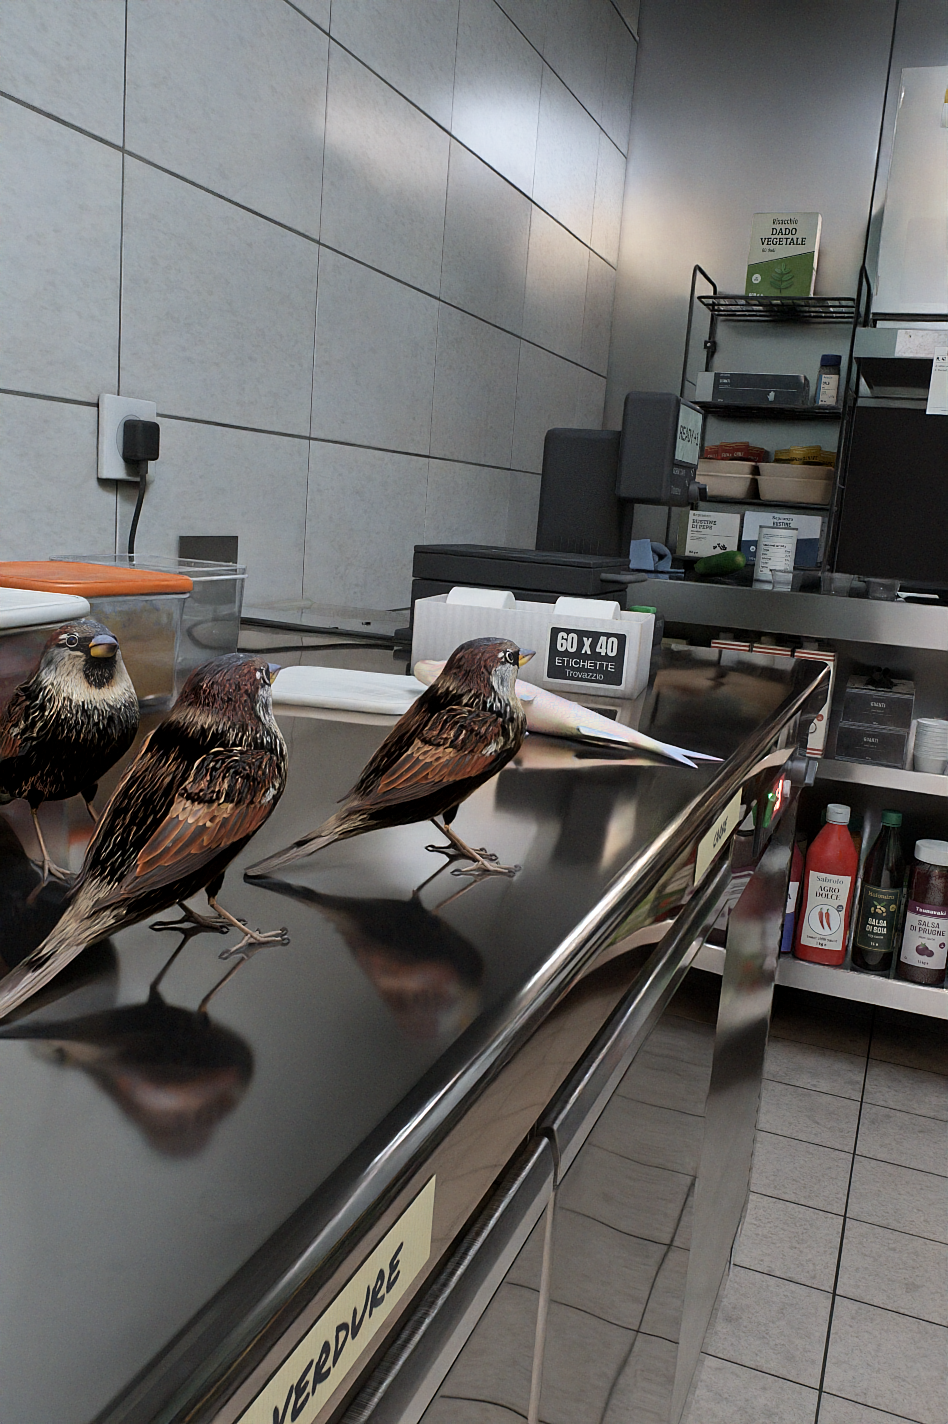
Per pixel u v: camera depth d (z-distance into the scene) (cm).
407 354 182.8
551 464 136.8
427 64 175.8
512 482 234.3
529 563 117.4
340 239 159.0
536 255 229.7
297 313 151.5
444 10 178.7
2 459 107.8
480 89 194.8
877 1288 164.6
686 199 273.7
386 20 162.6
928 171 201.5
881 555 371.2
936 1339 155.0
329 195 154.8
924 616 200.5
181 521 134.4
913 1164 197.7
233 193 135.2
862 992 215.3
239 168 135.6
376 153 165.1
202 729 37.6
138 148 119.3
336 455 166.1
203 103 128.0
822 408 245.1
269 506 151.4
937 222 202.1
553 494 137.2
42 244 108.8
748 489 256.1
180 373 130.6
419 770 47.6
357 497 173.7
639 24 272.0
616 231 277.3
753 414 271.3
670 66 270.8
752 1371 146.6
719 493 256.4
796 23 260.1
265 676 39.4
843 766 212.4
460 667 49.0
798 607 207.8
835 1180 191.0
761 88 264.5
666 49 270.6
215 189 132.0
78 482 117.6
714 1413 139.2
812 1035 244.7
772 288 251.8
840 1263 169.6
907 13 252.1
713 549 258.7
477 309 206.1
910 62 253.2
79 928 35.3
